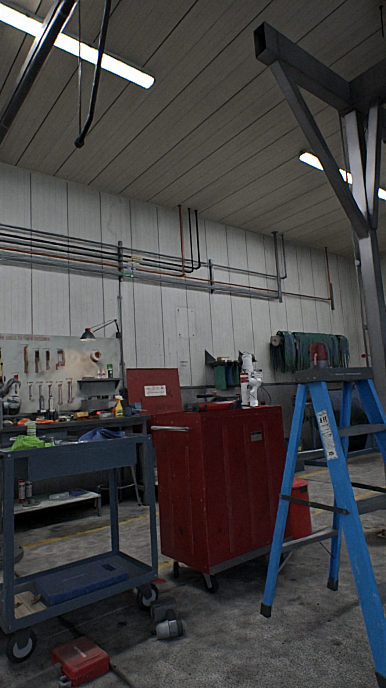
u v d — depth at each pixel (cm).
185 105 379.3
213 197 558.0
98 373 471.7
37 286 455.2
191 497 238.5
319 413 184.3
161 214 572.2
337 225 678.6
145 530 351.0
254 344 648.3
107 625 204.3
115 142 427.2
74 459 201.0
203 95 368.1
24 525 387.4
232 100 376.5
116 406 470.1
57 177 486.1
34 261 447.6
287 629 191.5
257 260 679.0
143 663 173.0
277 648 177.7
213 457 236.8
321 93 315.9
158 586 243.9
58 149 433.1
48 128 399.4
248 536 244.6
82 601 193.6
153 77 338.1
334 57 334.5
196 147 444.1
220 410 257.9
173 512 251.4
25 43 304.5
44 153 438.5
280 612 206.8
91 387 473.6
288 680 157.5
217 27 300.9
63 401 452.1
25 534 359.6
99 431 240.0
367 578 157.3
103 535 344.3
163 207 575.3
